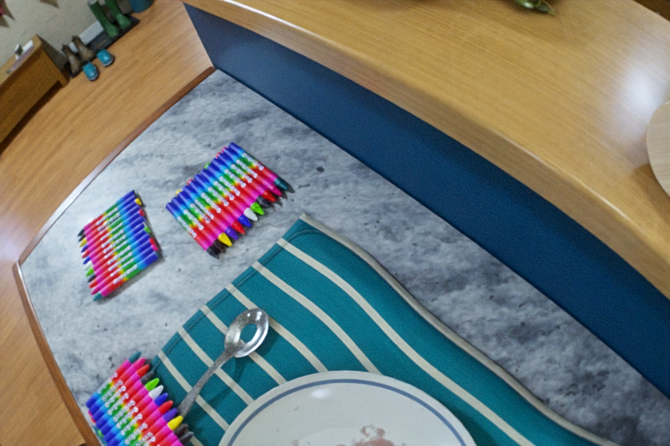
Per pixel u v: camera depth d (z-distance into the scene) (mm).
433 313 306
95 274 362
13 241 1807
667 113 115
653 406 229
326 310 318
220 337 319
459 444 240
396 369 288
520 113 163
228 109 446
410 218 347
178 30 2414
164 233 380
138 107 2082
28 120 2368
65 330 345
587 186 142
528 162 157
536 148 153
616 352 262
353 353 298
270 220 368
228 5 248
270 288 333
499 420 256
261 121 428
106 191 421
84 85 2362
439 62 183
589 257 221
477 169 254
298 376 297
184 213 378
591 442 228
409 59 187
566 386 259
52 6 2183
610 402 243
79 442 1234
